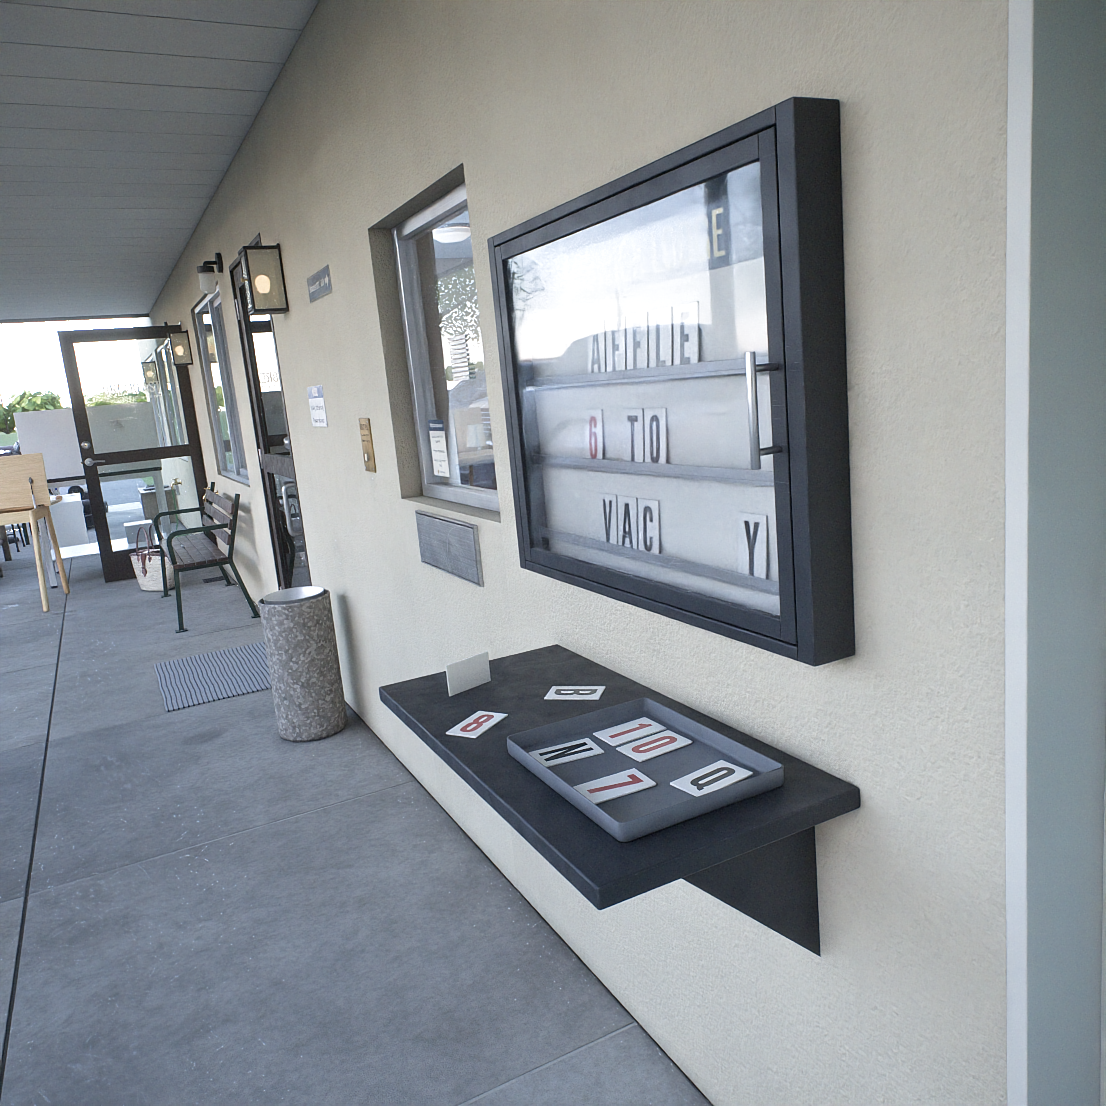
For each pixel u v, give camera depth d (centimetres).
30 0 250.6
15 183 434.5
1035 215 84.0
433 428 267.4
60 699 445.8
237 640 526.6
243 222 429.6
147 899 253.7
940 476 97.7
